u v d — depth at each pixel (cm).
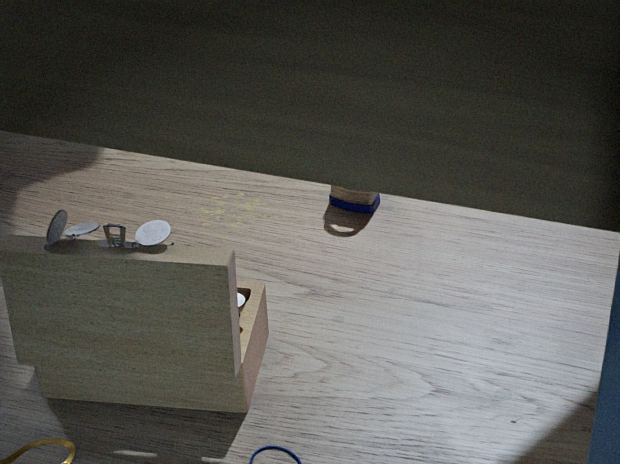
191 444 99.3
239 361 96.5
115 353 95.6
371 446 98.6
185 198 120.8
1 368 105.6
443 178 69.7
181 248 91.6
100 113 73.7
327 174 71.9
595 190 67.4
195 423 100.8
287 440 99.3
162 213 119.3
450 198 70.5
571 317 108.1
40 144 127.5
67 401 102.8
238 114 70.9
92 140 75.3
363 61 66.3
